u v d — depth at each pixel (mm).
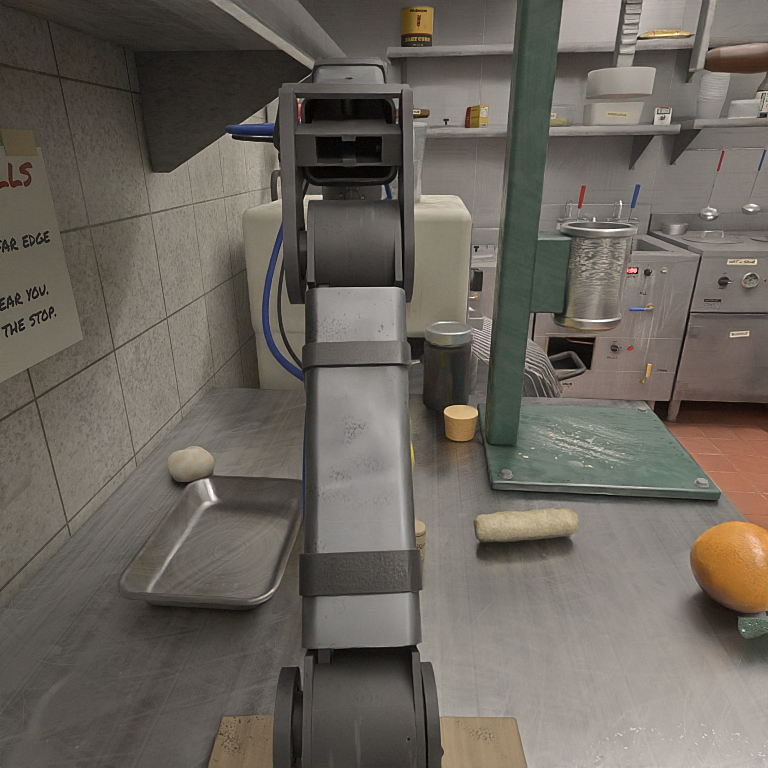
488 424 781
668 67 2909
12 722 427
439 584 555
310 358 315
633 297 2605
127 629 506
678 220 3087
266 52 723
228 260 1109
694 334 2645
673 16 2828
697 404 3101
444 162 3169
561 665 469
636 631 502
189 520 644
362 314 322
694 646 487
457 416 817
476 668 466
